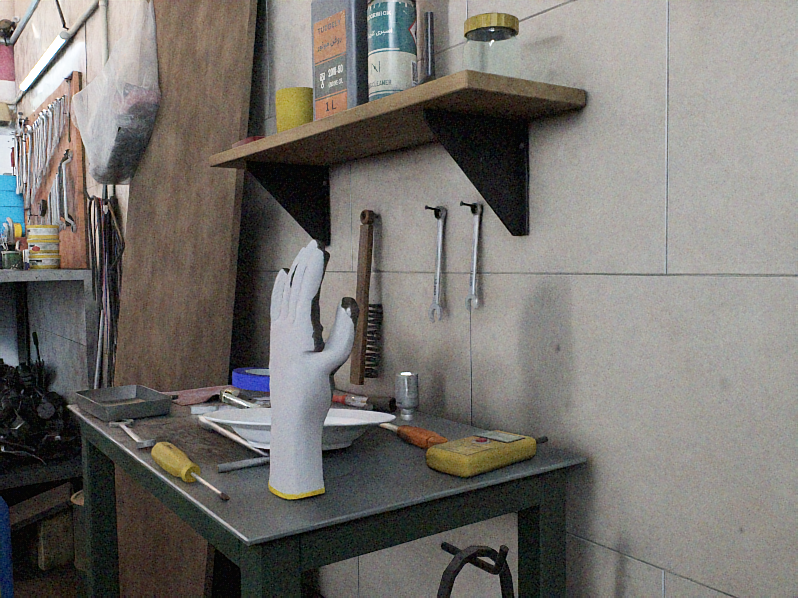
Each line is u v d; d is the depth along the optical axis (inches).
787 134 24.76
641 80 29.36
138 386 46.79
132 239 76.29
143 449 34.46
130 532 70.32
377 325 45.44
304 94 44.07
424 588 43.29
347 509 25.72
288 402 26.51
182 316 62.19
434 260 40.95
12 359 159.46
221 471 30.38
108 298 101.12
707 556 28.00
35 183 131.11
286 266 56.02
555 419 34.07
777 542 25.74
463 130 32.74
